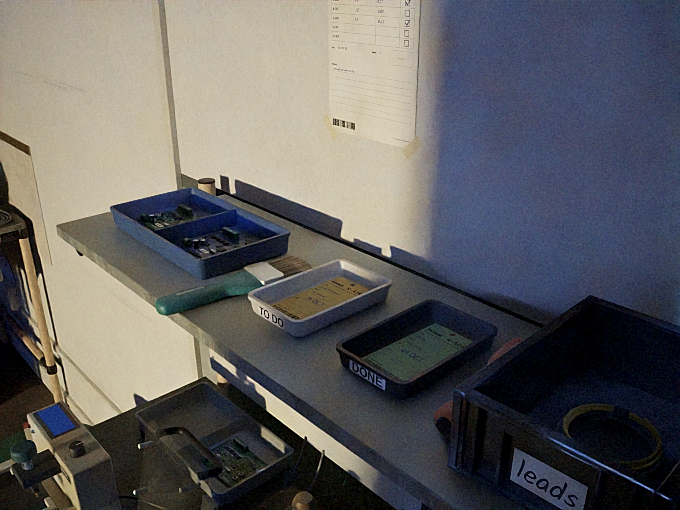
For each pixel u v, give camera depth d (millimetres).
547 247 657
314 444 955
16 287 2427
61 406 958
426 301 678
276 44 888
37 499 878
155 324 1493
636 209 577
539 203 650
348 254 844
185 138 1149
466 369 602
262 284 737
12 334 2679
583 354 581
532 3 595
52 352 2195
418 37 703
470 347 596
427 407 551
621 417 511
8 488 896
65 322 2059
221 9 961
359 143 821
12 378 2518
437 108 713
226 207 939
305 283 745
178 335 1411
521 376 500
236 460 1003
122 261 826
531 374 513
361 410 547
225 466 990
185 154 1164
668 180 548
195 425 1085
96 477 855
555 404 538
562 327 529
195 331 681
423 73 714
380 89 766
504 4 617
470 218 721
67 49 1440
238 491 932
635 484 365
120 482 968
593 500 390
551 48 594
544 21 592
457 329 659
